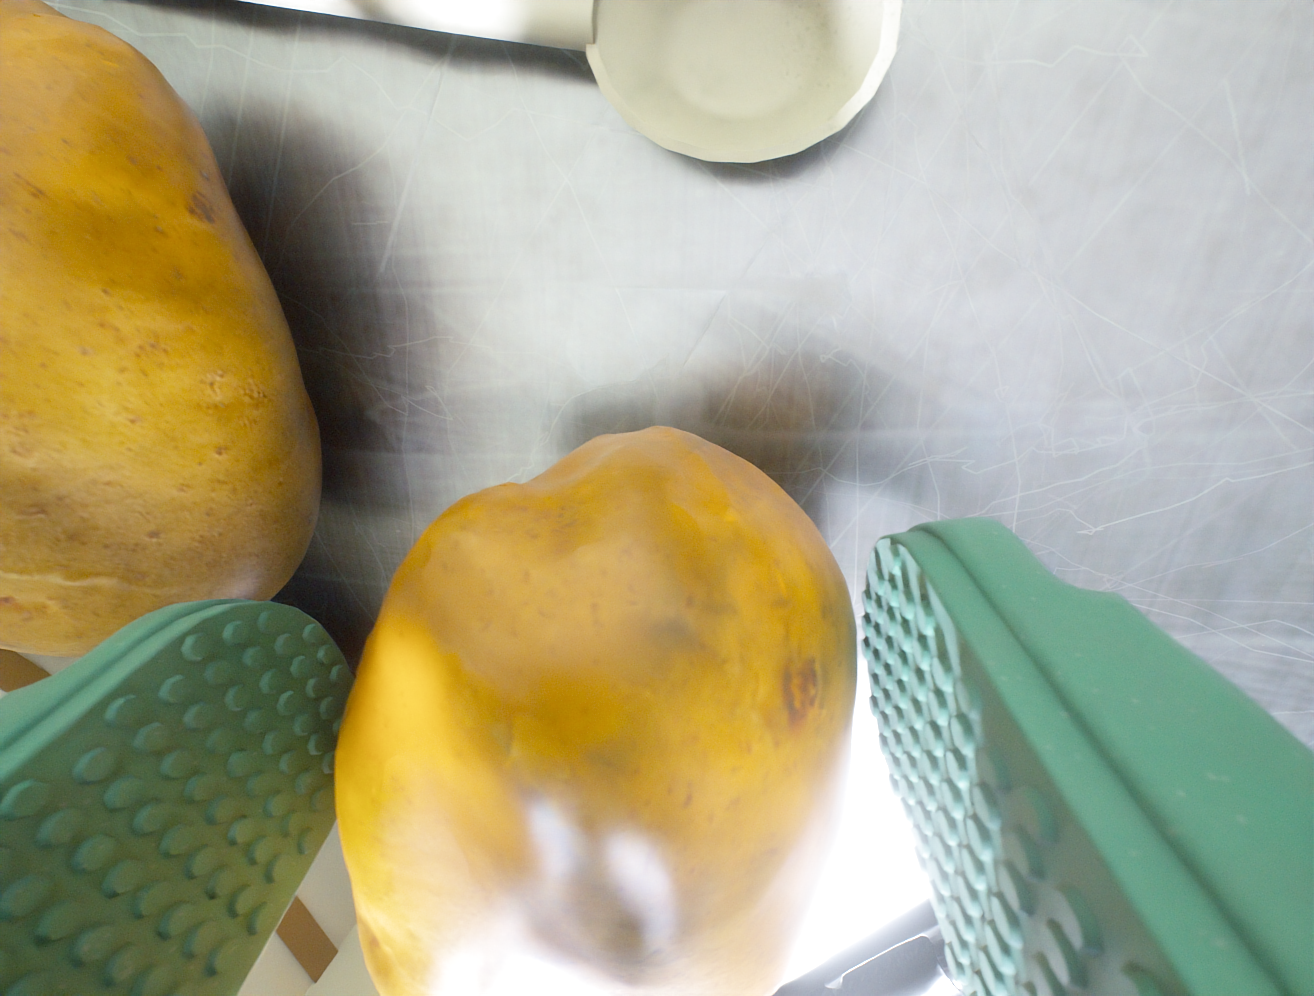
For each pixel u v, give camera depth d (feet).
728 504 0.183
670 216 0.319
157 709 0.182
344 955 0.398
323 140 0.364
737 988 0.208
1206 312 0.267
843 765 0.202
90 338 0.262
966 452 0.318
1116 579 0.319
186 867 0.185
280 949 0.372
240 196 0.397
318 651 0.252
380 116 0.347
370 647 0.200
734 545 0.170
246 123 0.375
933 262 0.290
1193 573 0.307
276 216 0.394
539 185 0.334
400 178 0.358
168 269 0.286
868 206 0.290
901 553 0.170
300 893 0.392
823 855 0.203
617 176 0.320
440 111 0.335
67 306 0.256
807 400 0.334
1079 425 0.297
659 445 0.212
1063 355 0.288
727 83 0.282
